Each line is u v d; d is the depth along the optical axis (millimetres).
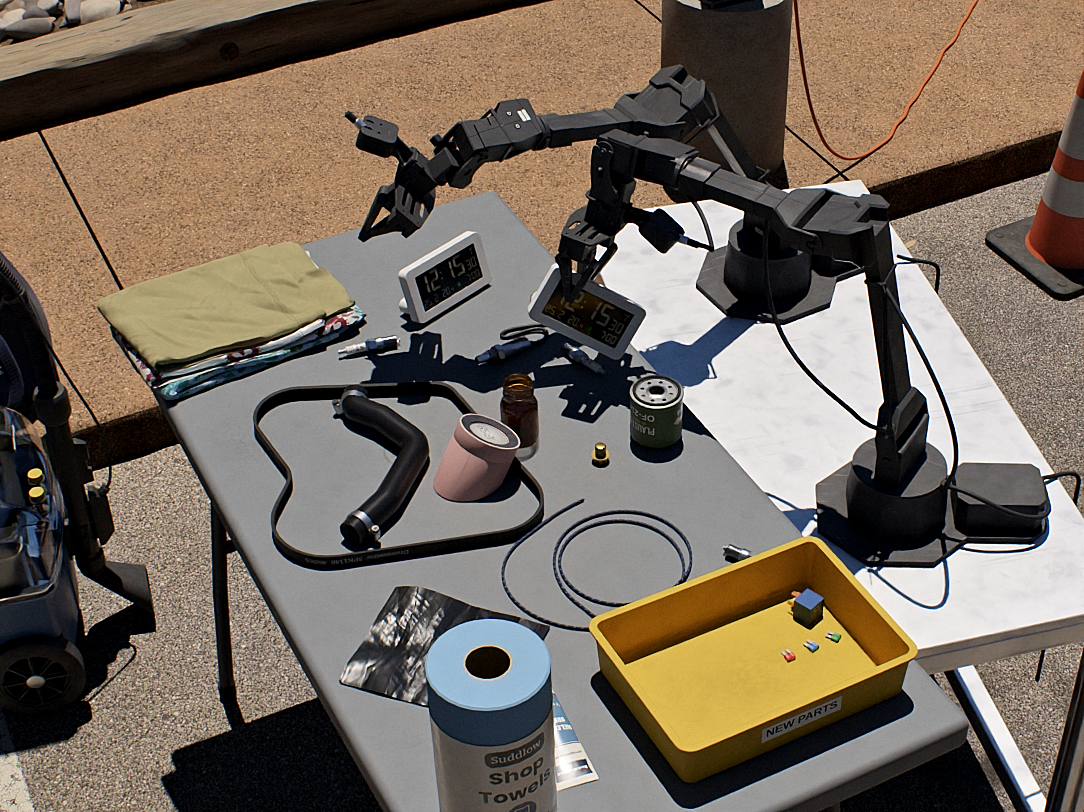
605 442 2408
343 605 2165
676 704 2054
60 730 2945
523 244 2756
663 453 2394
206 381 2467
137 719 2973
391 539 2255
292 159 4140
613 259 2911
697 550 2255
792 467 2536
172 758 2912
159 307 2569
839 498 2476
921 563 2385
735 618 2161
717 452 2398
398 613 2144
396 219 2367
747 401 2645
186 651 3098
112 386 3494
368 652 2097
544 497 2323
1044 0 4846
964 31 4691
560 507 2309
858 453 2436
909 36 4660
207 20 4361
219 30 4363
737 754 1975
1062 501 2493
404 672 2080
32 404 3445
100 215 3951
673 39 3931
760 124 4018
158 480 3436
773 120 4042
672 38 3933
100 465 3460
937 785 2917
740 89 3942
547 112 4320
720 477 2360
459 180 2399
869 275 2253
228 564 3267
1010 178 4324
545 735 1748
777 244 2784
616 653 2024
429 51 4541
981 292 3972
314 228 3925
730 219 3007
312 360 2527
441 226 2788
